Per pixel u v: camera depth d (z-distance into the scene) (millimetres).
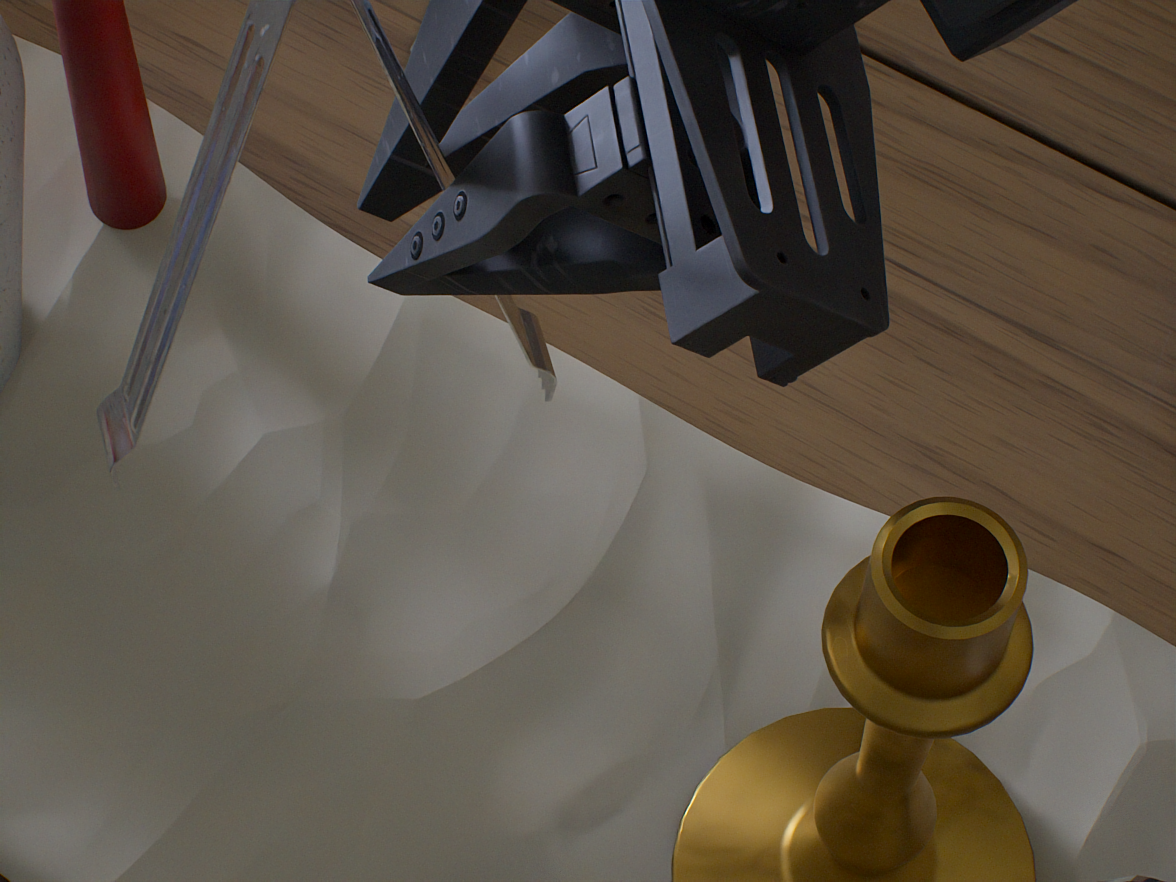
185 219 613
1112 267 827
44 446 794
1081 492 794
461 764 753
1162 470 797
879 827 678
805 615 774
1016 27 538
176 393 801
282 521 784
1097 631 773
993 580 591
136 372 660
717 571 779
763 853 729
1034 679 766
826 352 556
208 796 748
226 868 739
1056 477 796
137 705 759
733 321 540
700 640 770
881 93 852
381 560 779
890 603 572
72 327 811
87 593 773
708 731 759
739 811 738
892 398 806
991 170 841
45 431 796
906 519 580
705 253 544
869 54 862
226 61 854
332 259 822
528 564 779
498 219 577
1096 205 836
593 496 789
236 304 814
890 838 681
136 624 770
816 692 764
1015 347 814
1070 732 760
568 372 806
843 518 787
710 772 749
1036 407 805
